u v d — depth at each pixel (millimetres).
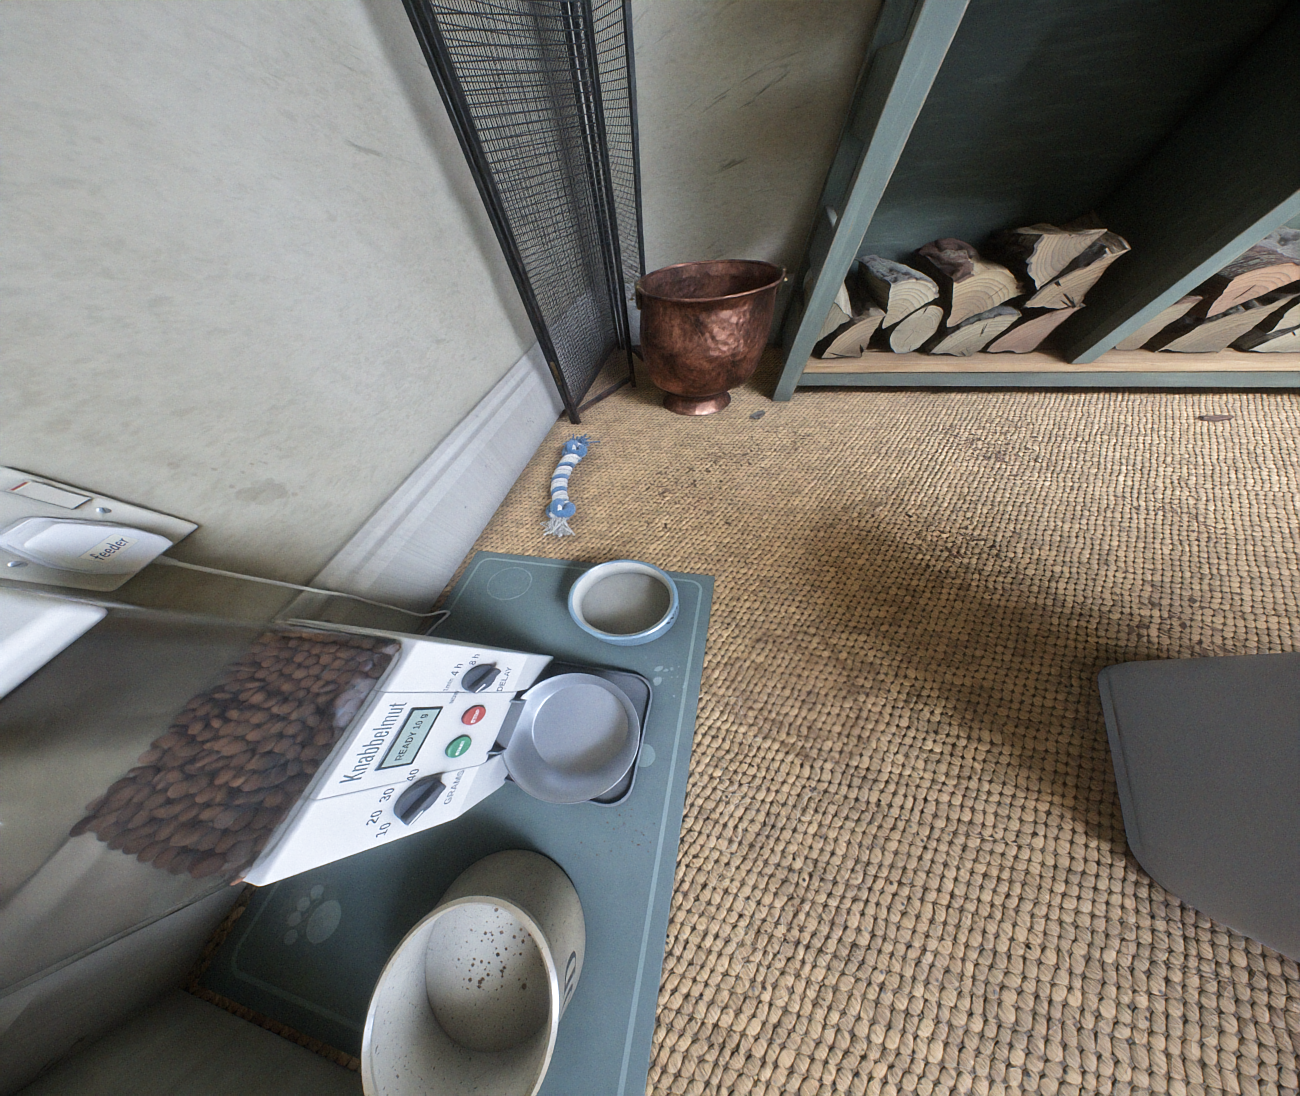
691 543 520
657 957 269
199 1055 247
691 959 270
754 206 656
